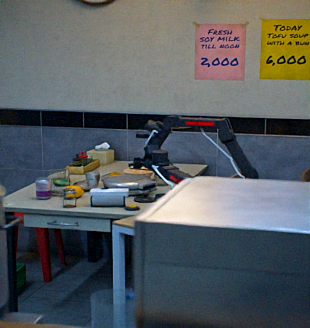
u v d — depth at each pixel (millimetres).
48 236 4461
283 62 4327
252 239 1234
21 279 4335
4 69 4737
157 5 4416
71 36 4583
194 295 1283
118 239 3277
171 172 3168
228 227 1238
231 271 1256
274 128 4426
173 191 1473
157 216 1294
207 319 1288
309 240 1212
